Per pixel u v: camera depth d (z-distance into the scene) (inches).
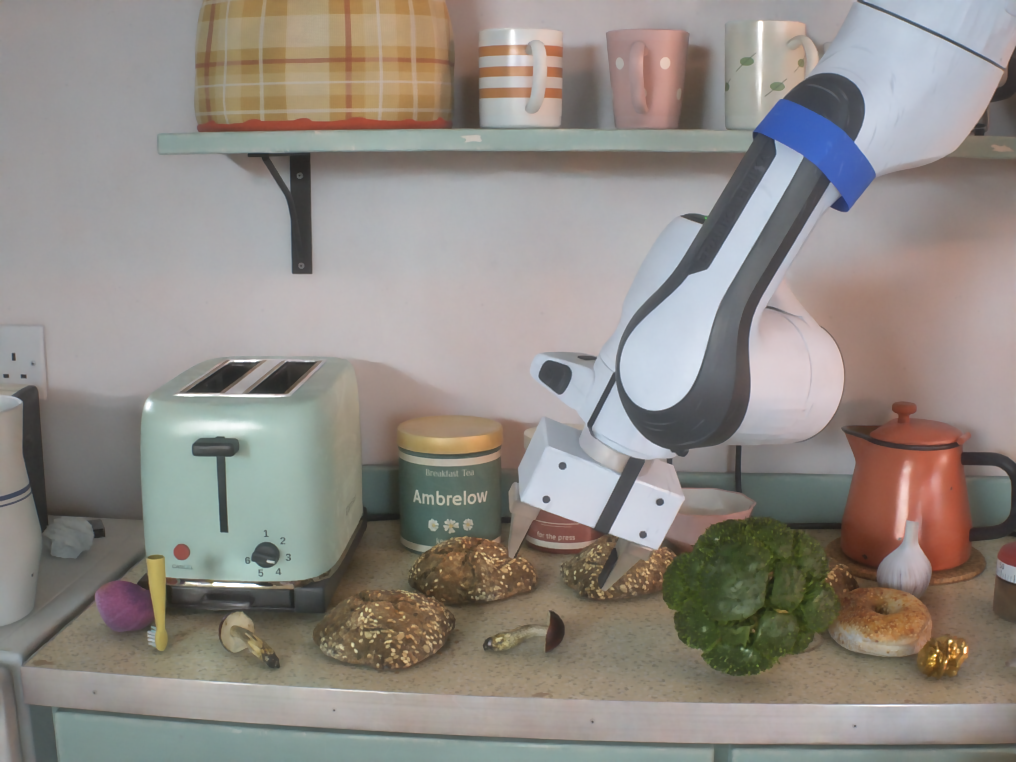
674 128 49.96
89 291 57.53
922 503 48.15
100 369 58.10
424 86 48.25
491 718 38.60
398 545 53.23
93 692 39.73
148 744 39.88
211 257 56.72
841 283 54.33
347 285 56.35
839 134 30.69
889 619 41.04
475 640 43.02
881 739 37.58
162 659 40.97
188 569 44.41
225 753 39.66
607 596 46.42
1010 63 45.95
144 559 51.00
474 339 56.22
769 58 47.44
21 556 44.04
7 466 43.81
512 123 48.92
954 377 54.52
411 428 52.49
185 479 43.88
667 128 49.66
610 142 46.64
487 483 51.80
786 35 47.36
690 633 39.15
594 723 38.32
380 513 57.19
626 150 46.66
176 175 56.24
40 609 46.31
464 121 54.68
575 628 44.08
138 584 44.77
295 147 47.74
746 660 38.54
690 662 41.04
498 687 39.23
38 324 58.03
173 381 47.78
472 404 56.72
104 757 40.14
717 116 53.65
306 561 44.54
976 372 54.39
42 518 54.52
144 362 57.84
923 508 48.13
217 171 56.04
